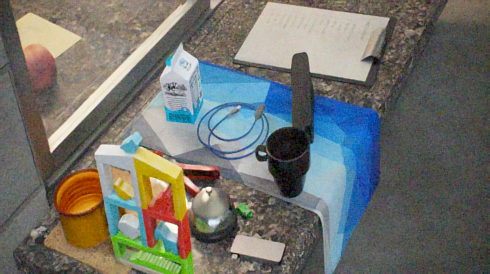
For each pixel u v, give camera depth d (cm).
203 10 168.8
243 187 127.1
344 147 130.7
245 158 132.2
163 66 156.8
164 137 139.3
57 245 121.9
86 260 118.6
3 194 118.9
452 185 264.8
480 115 290.3
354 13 161.7
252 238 117.0
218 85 149.2
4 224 120.3
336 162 128.1
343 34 156.3
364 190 137.1
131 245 113.3
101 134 142.7
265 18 164.8
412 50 150.2
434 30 335.9
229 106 143.7
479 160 272.3
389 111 298.1
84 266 118.5
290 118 138.7
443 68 315.1
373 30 156.0
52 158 133.8
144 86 152.1
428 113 295.1
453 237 247.4
